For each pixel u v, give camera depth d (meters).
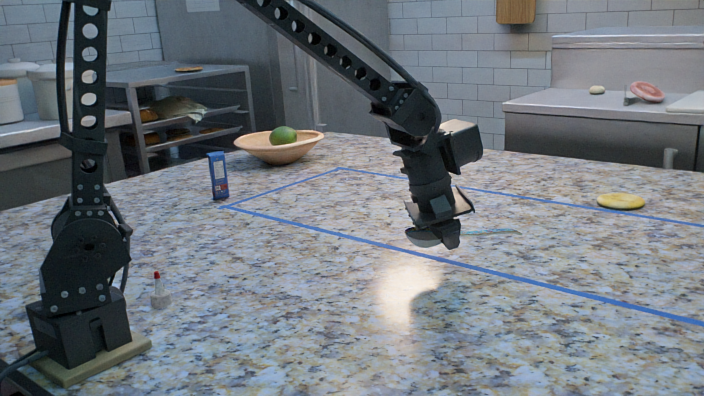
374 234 1.181
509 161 1.637
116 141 2.106
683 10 2.191
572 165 1.567
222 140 2.831
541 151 1.828
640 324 0.816
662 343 0.770
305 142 1.665
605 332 0.802
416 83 0.877
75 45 0.706
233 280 1.016
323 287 0.973
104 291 0.769
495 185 1.440
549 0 2.468
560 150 1.791
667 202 1.264
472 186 1.442
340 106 2.777
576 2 2.407
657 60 1.847
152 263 1.103
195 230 1.256
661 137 1.612
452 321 0.850
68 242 0.735
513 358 0.756
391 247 1.114
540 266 1.004
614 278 0.948
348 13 2.717
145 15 2.851
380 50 0.834
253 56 2.547
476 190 1.410
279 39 2.450
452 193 0.971
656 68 1.855
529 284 0.945
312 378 0.739
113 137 2.096
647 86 1.735
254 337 0.838
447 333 0.820
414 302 0.909
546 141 1.809
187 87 2.669
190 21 2.729
